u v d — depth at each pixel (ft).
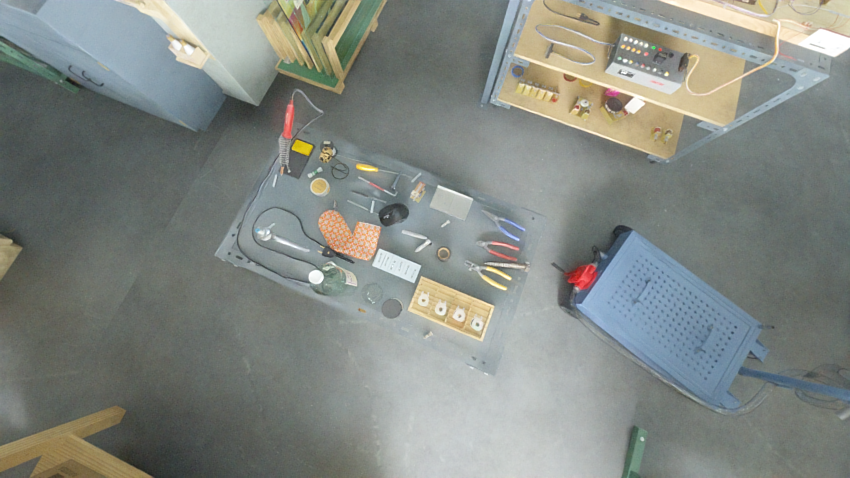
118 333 5.524
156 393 5.301
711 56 4.847
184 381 5.343
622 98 5.984
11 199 6.103
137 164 6.256
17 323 5.568
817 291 5.631
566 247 5.836
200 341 5.490
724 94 4.694
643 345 4.874
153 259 5.821
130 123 6.465
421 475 5.013
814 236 5.860
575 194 6.069
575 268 5.748
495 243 3.165
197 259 5.817
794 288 5.645
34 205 6.072
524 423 5.176
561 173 6.168
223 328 5.538
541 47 4.893
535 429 5.155
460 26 6.968
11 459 3.756
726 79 4.753
